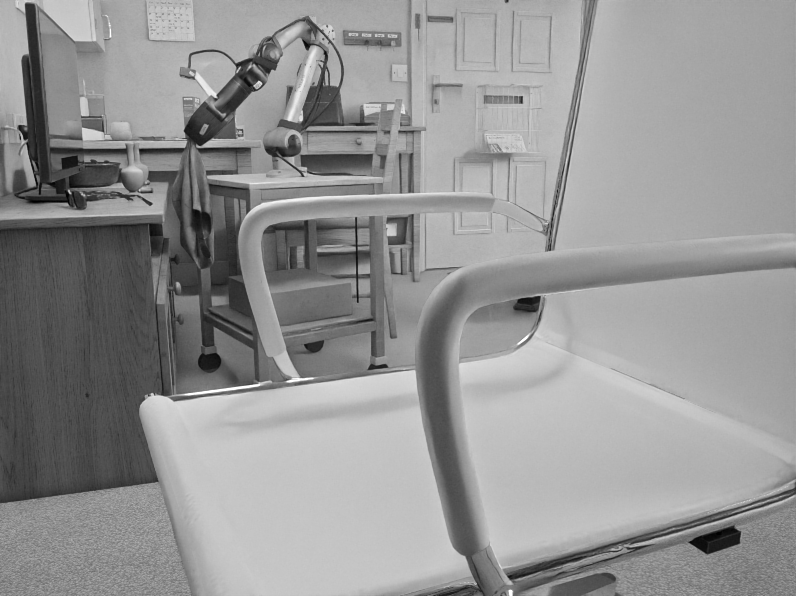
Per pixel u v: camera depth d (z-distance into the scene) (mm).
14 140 2122
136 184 1825
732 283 790
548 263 469
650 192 905
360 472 696
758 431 746
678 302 859
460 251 4120
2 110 2065
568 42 4043
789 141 738
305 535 583
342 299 2154
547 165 4158
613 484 679
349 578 526
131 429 1552
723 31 822
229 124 2946
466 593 518
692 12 865
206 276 2261
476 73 3924
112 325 1494
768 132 761
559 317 1063
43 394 1483
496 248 4183
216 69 3529
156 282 1687
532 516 618
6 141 2038
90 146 2423
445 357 446
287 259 3441
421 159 3917
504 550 566
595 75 1015
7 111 2125
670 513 627
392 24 3732
